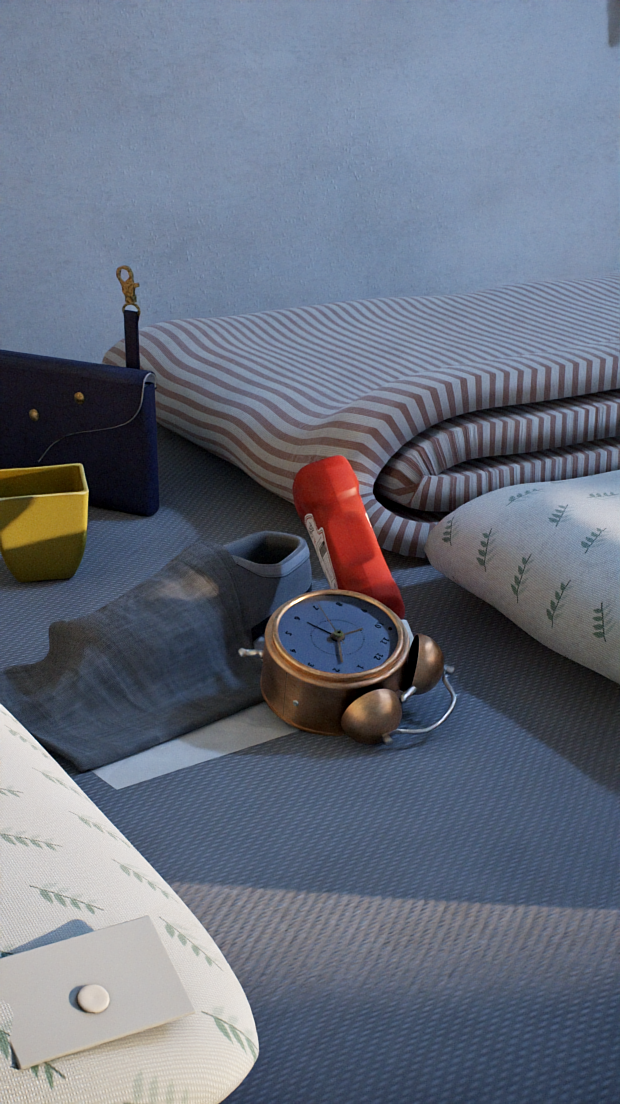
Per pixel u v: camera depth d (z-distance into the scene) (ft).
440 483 5.695
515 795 4.360
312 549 5.893
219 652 4.944
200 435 6.461
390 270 9.824
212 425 6.402
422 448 5.661
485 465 5.822
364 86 9.428
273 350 6.902
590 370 5.851
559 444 5.852
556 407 5.882
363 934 3.814
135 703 4.772
